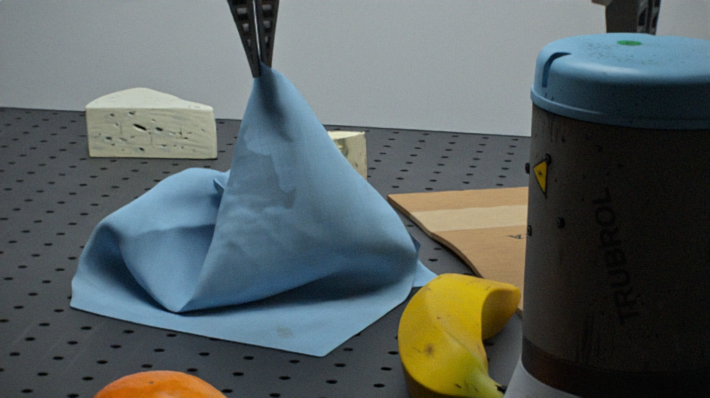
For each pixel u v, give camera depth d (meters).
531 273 0.670
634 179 0.627
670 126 0.620
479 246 1.136
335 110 1.505
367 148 1.430
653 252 0.633
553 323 0.659
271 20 0.989
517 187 1.319
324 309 1.034
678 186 0.627
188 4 1.503
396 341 0.986
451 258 1.141
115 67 1.528
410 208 1.237
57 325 0.999
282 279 1.029
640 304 0.638
